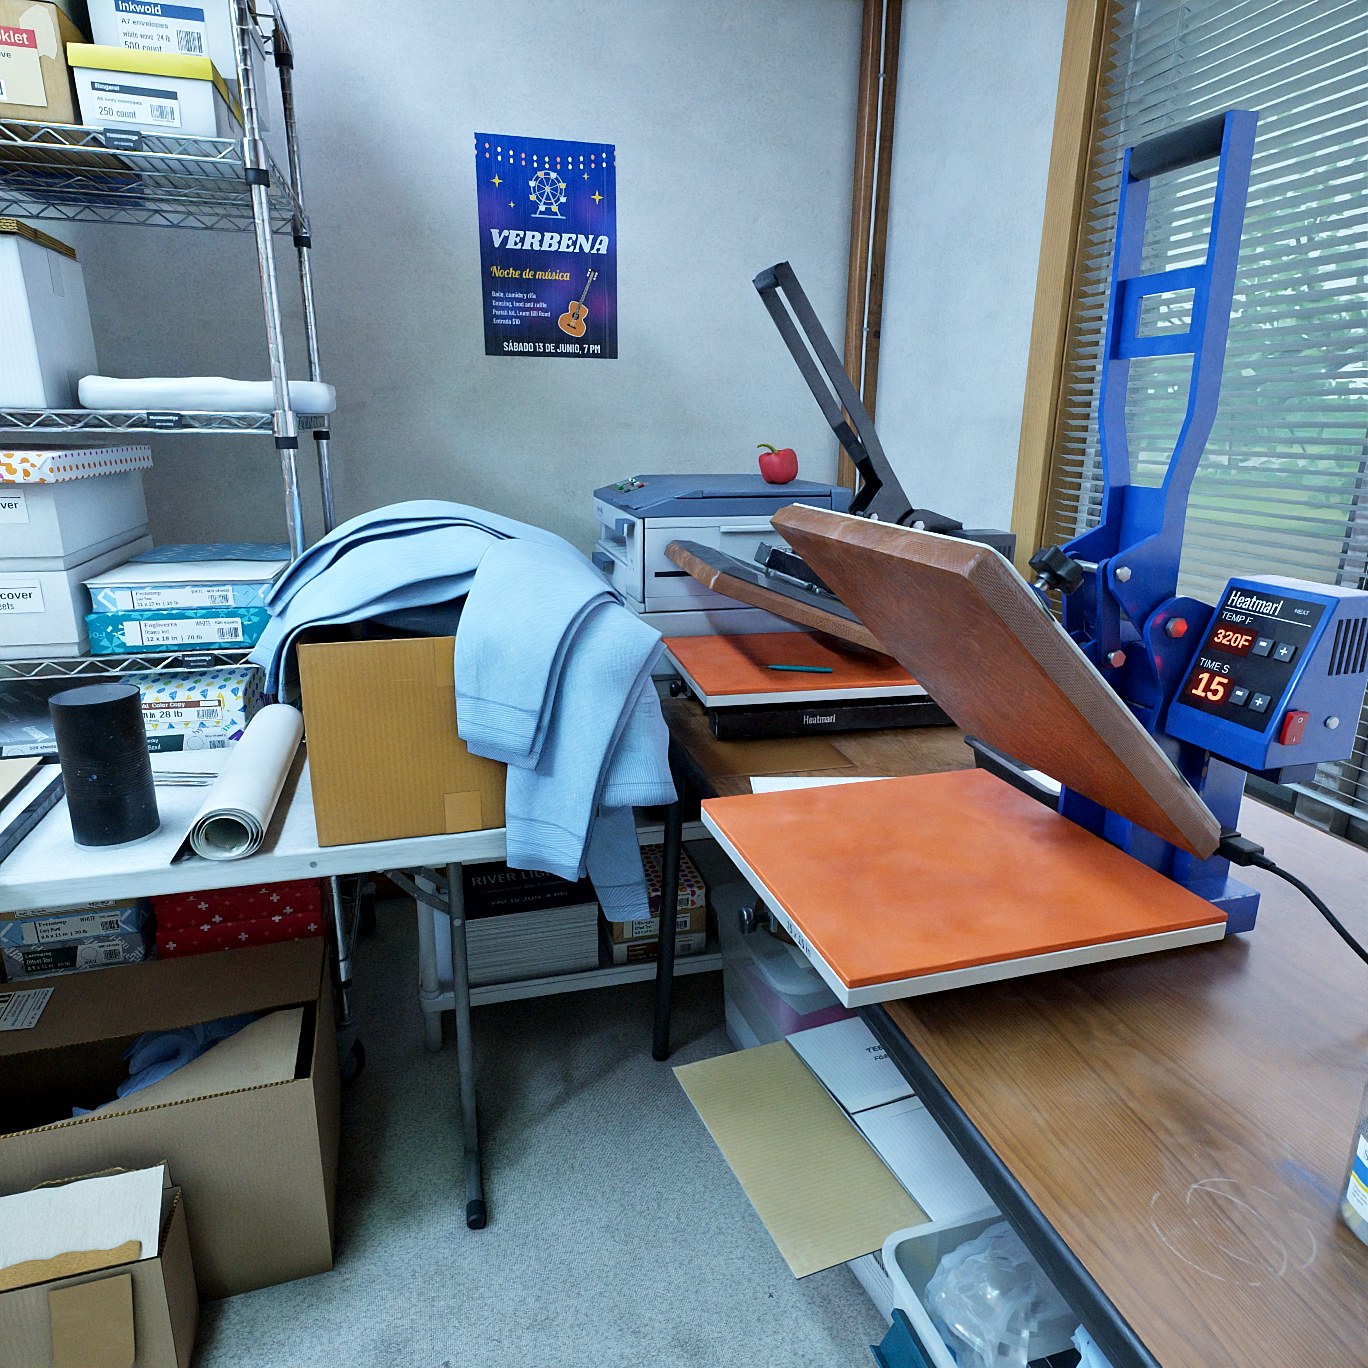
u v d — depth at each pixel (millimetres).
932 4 2163
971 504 2126
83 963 1672
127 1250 1222
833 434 2593
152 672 1567
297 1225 1440
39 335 1433
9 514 1459
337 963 1787
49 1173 1299
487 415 2343
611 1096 1856
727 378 2475
